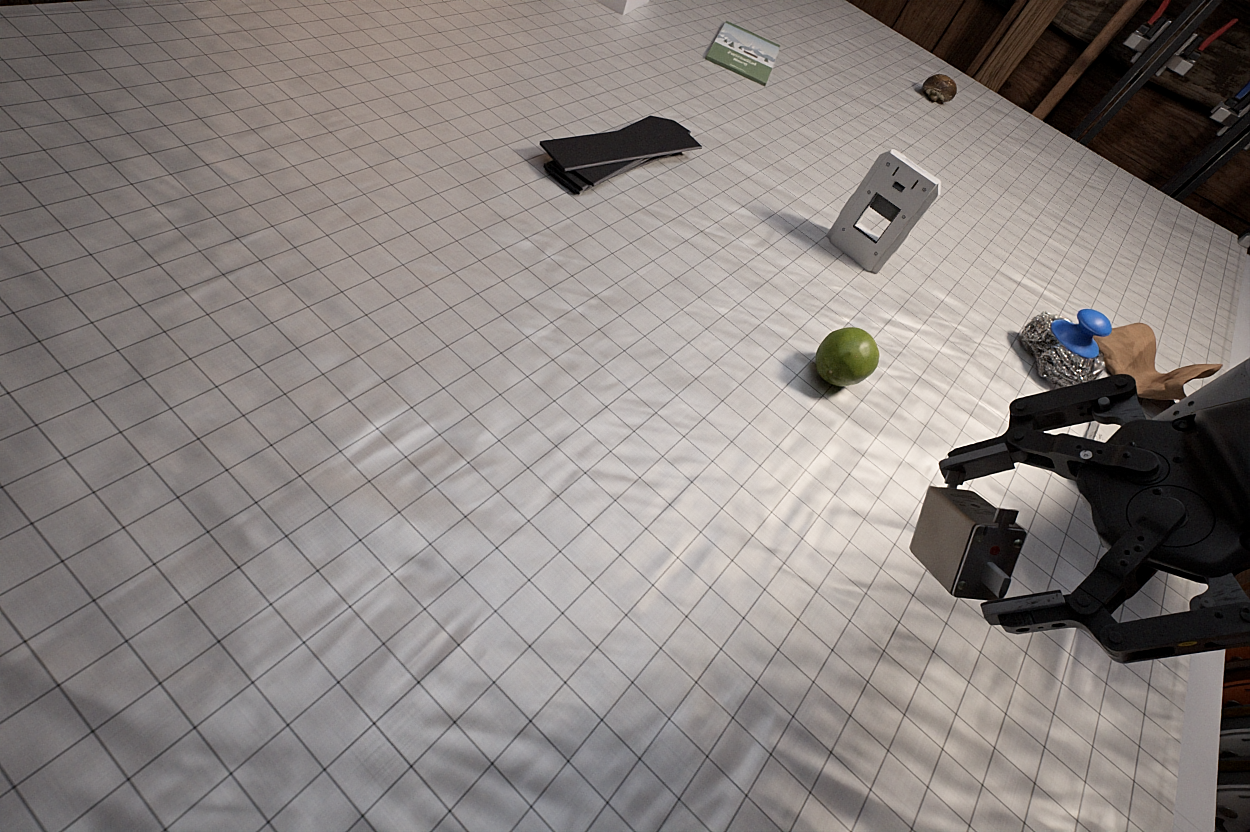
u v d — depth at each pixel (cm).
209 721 36.7
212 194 59.9
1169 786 51.6
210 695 37.4
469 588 45.2
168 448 45.0
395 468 48.9
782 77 112.4
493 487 50.3
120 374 47.2
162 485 43.5
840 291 79.1
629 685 44.3
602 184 78.3
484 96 82.5
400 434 50.8
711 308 70.3
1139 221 118.6
